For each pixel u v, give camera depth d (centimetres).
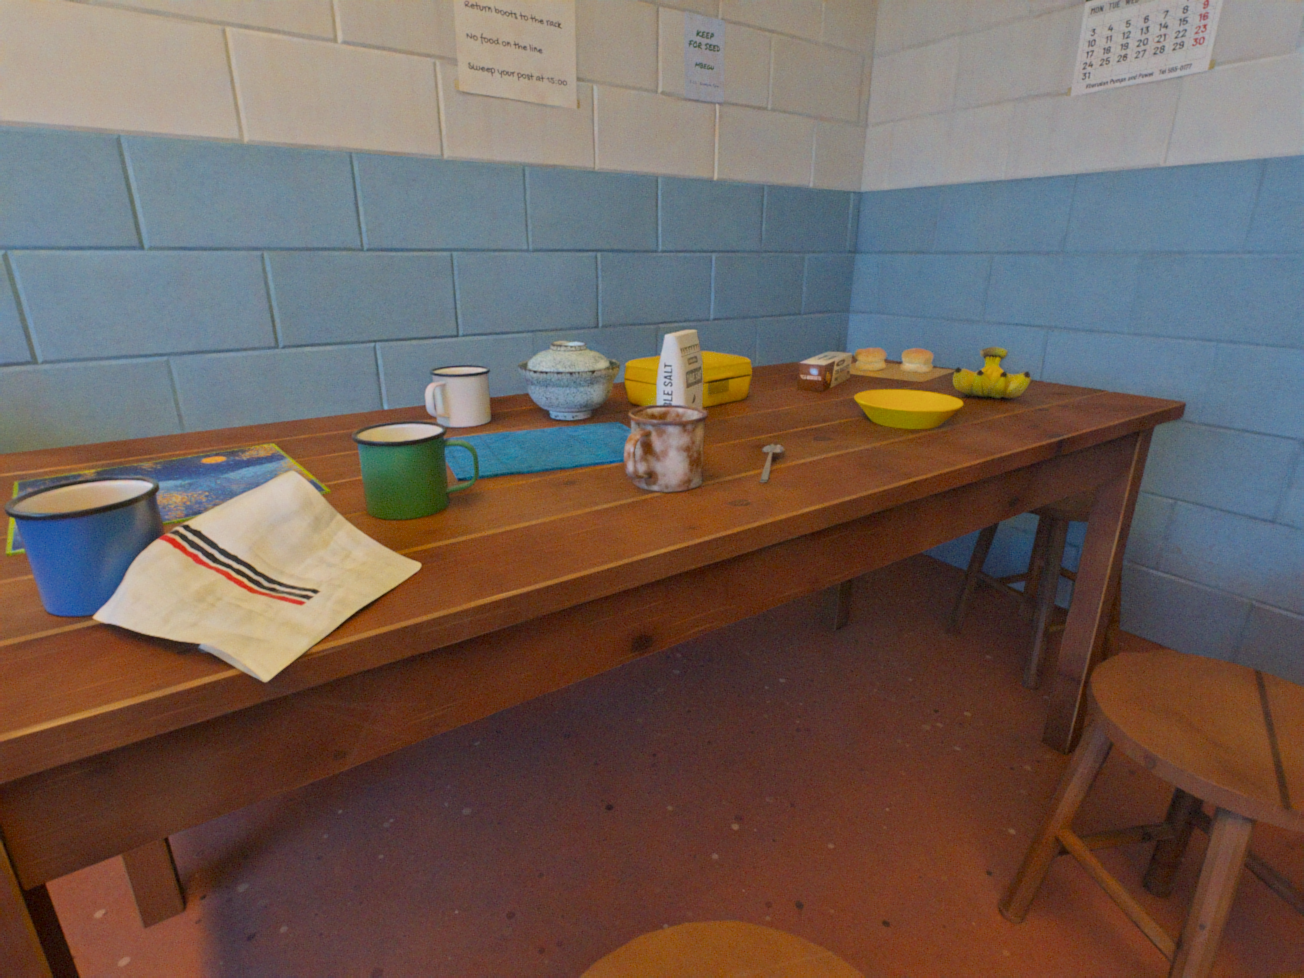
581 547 62.0
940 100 210.0
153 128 128.8
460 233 165.4
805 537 78.1
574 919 110.2
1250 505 166.5
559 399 104.5
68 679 42.6
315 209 147.1
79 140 123.6
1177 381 173.9
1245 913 111.5
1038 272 196.2
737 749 148.2
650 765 143.5
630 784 138.3
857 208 239.2
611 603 64.4
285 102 139.2
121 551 49.9
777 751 147.6
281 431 101.8
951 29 203.5
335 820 129.3
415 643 50.1
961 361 220.0
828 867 119.7
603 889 115.4
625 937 107.3
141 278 133.6
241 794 49.4
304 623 47.9
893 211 229.7
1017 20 189.0
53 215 124.2
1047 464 107.3
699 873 118.5
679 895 114.4
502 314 176.7
